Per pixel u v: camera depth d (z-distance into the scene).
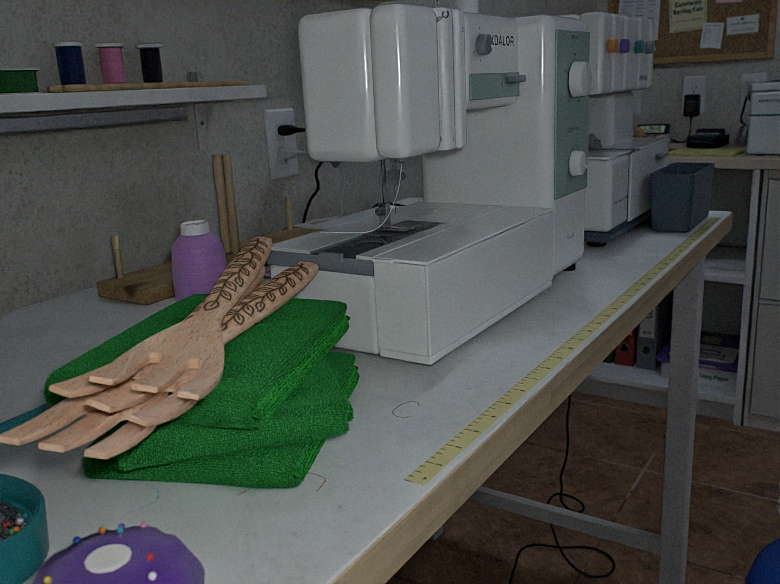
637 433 2.090
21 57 0.865
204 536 0.394
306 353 0.480
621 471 1.895
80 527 0.408
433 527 0.434
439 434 0.495
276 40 1.216
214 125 1.123
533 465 1.946
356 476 0.447
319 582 0.353
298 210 1.306
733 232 2.390
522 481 1.871
